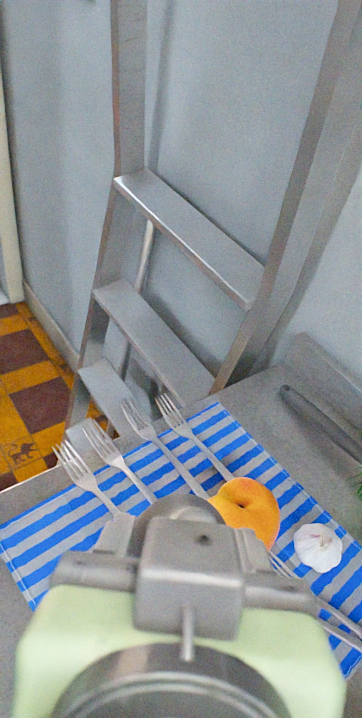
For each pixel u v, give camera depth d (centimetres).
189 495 24.8
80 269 132.5
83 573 15.6
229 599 12.7
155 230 89.4
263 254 69.0
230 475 53.2
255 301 61.1
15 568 43.1
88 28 86.9
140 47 65.8
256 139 62.7
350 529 52.3
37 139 126.1
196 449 56.1
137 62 67.2
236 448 57.3
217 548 14.2
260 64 57.8
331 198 56.2
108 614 13.5
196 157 74.1
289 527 51.1
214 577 12.7
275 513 44.3
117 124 73.2
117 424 100.6
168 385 80.1
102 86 89.9
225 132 67.0
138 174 79.7
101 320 102.5
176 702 10.5
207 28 62.8
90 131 100.0
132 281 107.8
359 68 39.4
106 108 91.4
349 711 39.5
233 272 64.2
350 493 55.8
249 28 57.1
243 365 68.8
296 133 57.1
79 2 86.5
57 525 46.7
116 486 50.8
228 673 10.9
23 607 40.9
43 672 11.8
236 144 66.0
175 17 67.0
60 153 116.7
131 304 92.0
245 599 15.2
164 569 12.7
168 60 71.6
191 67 68.0
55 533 46.1
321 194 49.5
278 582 16.5
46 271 159.4
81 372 109.3
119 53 64.7
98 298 93.0
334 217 56.7
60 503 48.4
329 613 45.2
